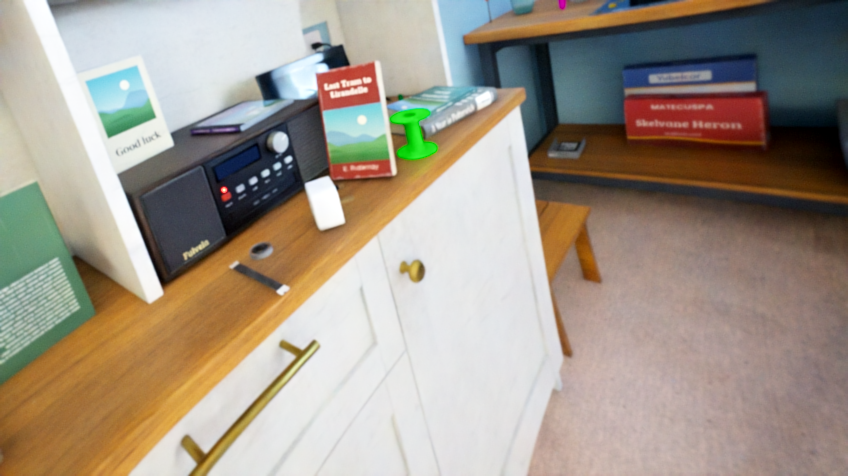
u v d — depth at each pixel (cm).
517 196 99.6
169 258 57.8
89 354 49.9
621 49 197.3
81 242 69.4
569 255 161.9
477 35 165.1
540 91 225.9
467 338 83.8
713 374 119.0
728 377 118.5
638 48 193.5
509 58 206.0
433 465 73.2
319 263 54.3
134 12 83.2
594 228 172.6
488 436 88.1
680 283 142.3
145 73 69.9
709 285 140.9
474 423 84.7
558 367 112.8
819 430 111.5
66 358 50.4
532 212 104.0
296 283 51.8
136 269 54.8
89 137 51.1
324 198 59.9
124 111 66.9
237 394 47.4
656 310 134.7
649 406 113.1
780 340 126.5
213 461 40.4
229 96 97.4
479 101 91.0
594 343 128.0
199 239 60.8
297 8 111.6
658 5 129.5
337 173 75.1
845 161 149.2
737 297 136.9
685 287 140.9
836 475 106.2
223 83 96.4
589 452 106.3
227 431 42.1
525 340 102.1
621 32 139.9
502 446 91.8
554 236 134.4
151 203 56.2
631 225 169.7
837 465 107.4
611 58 200.8
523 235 102.1
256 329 47.3
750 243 154.5
